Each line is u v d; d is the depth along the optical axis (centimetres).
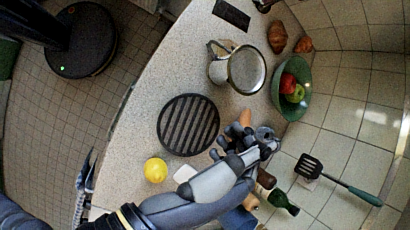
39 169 82.1
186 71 37.4
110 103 106.1
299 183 45.1
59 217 94.5
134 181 37.7
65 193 97.2
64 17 56.4
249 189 12.7
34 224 6.1
